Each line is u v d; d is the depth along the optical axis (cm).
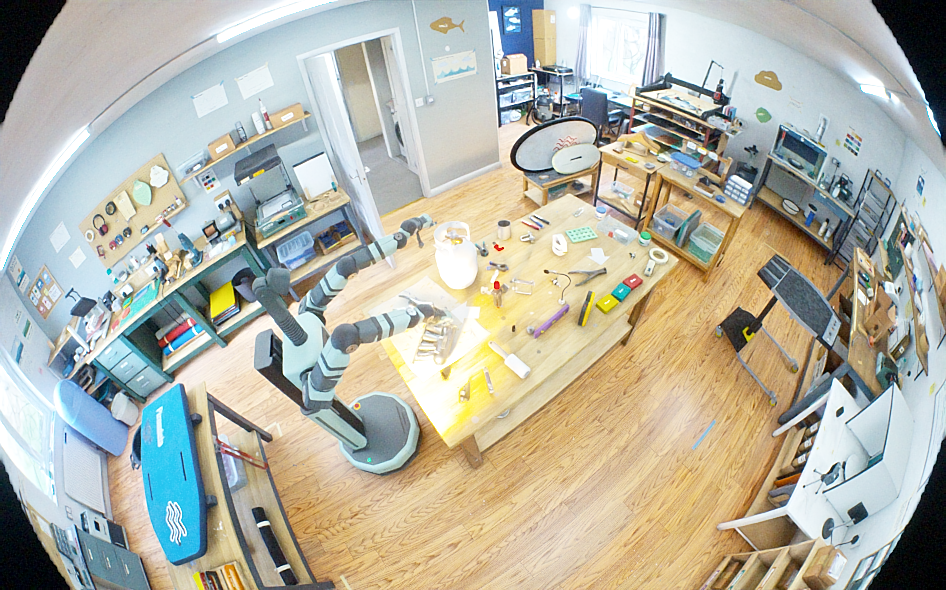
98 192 145.6
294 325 103.0
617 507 153.3
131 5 16.5
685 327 229.3
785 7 47.9
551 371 130.2
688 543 126.1
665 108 306.5
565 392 209.7
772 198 301.2
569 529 149.8
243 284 254.5
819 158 217.3
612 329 210.0
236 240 224.8
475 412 122.0
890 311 80.7
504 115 583.6
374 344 253.3
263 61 193.9
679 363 209.7
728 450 158.4
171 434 112.8
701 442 167.7
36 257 99.1
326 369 91.1
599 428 189.2
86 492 100.8
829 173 216.7
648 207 301.6
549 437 190.4
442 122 338.1
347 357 92.2
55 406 111.9
